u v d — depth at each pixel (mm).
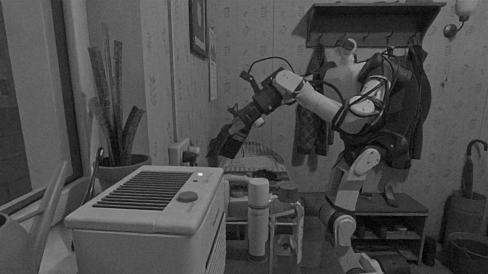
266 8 1908
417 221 1942
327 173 2142
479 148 2050
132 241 260
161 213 275
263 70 1998
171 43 801
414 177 2119
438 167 2094
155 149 694
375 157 1232
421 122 1880
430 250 1908
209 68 1609
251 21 1930
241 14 1923
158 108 715
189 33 1070
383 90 903
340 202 1304
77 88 576
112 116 516
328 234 1375
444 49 1913
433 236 2205
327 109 873
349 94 1127
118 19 592
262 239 635
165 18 764
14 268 231
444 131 2034
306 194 2111
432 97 1986
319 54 1899
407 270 1421
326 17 1887
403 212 1845
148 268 264
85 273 274
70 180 574
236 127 940
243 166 1428
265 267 631
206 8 1362
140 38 598
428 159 2084
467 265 1754
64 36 550
